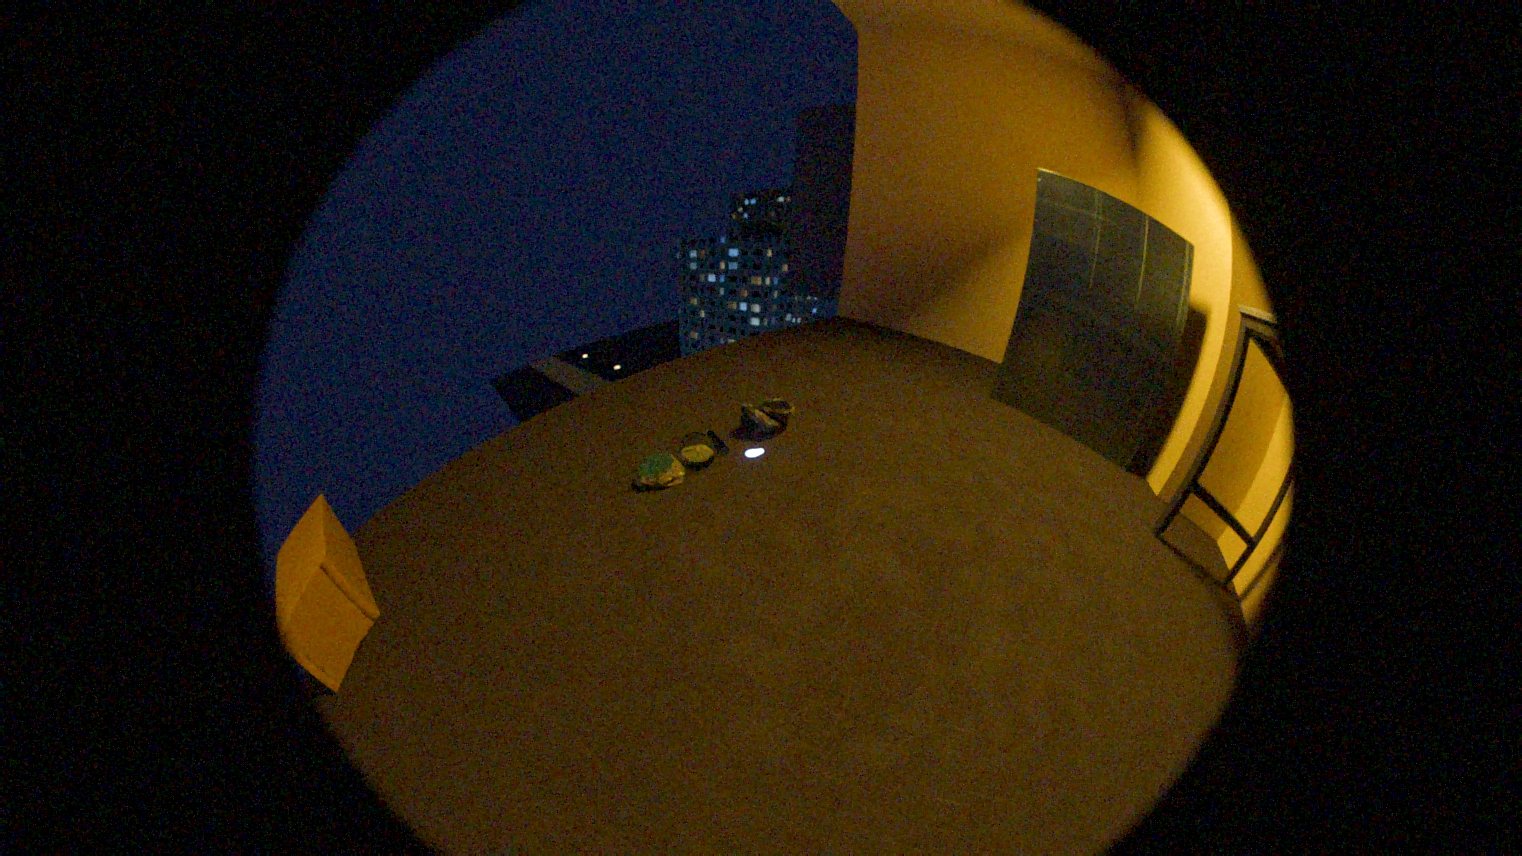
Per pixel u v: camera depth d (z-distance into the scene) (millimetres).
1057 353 793
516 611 299
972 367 1427
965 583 390
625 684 261
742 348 1264
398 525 335
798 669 298
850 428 749
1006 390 1004
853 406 855
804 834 139
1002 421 884
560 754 171
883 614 357
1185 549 334
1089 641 261
